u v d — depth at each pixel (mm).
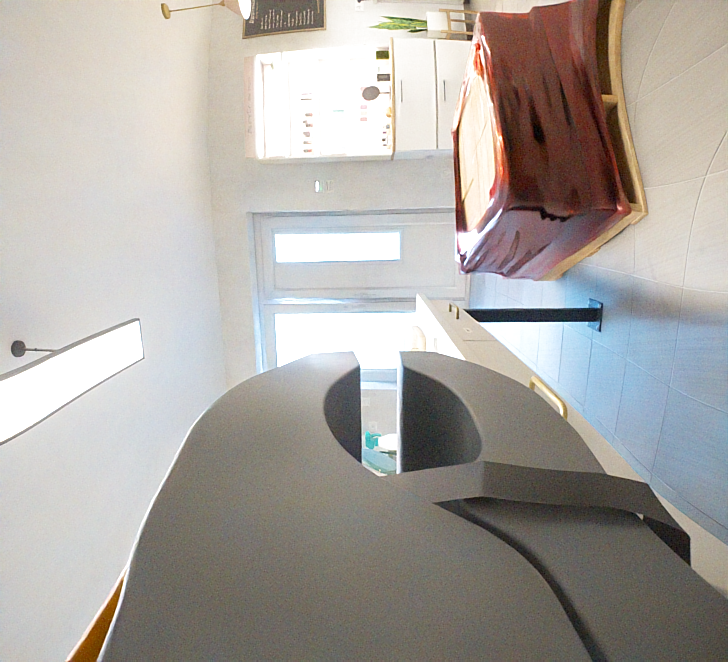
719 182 960
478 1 3020
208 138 3719
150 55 2502
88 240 2087
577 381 1832
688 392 1029
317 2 3385
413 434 104
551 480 51
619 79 1291
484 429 67
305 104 3586
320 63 3504
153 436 2778
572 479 51
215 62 3568
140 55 2376
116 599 53
